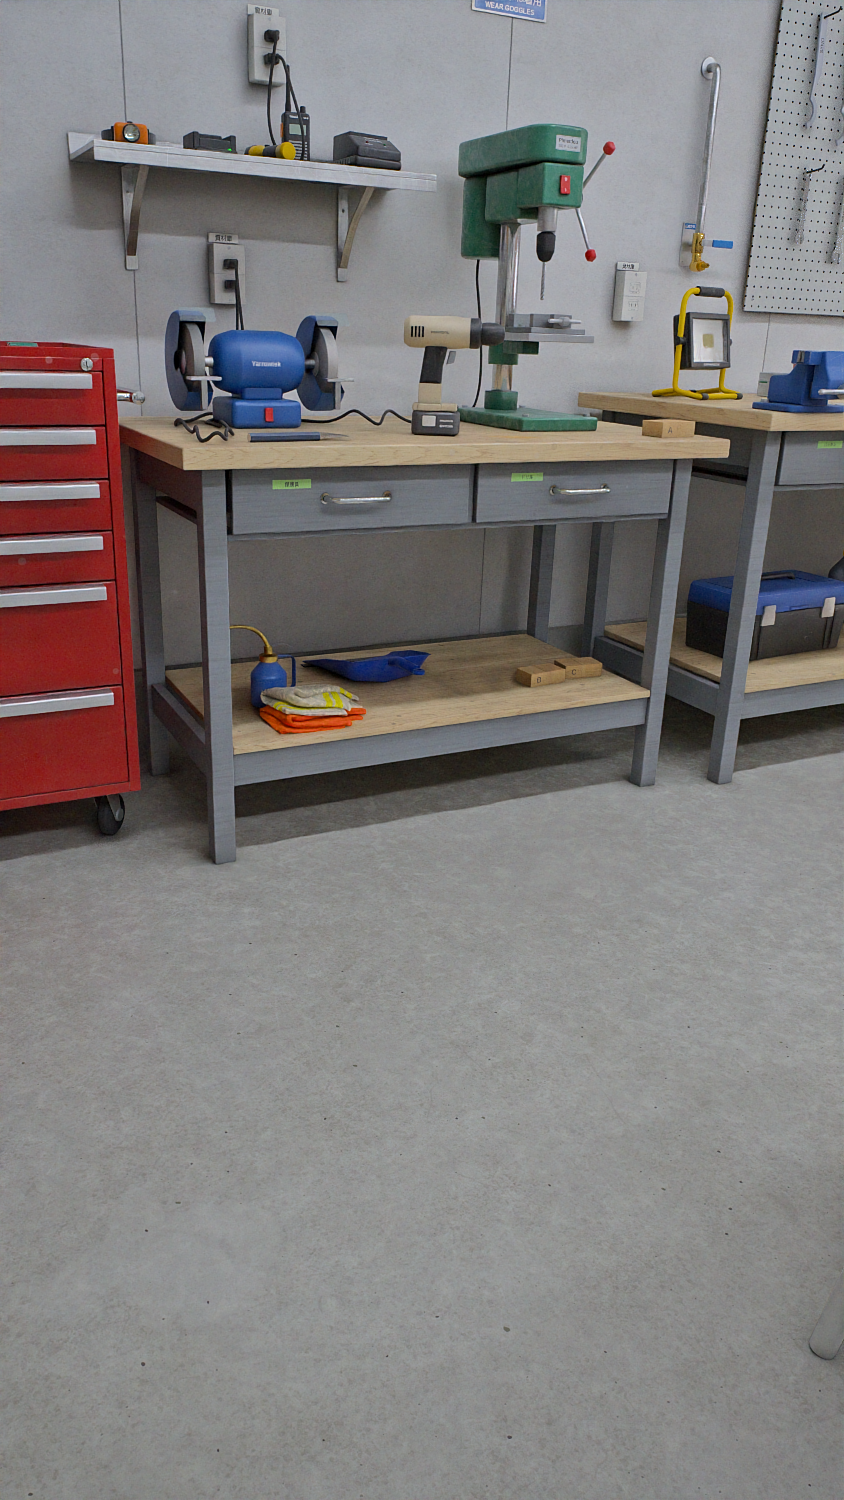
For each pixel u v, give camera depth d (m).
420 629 3.075
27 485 1.988
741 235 3.122
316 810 2.553
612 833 2.488
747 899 2.214
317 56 2.467
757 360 3.292
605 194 2.893
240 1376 1.172
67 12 2.229
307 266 2.609
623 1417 1.142
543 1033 1.766
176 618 2.749
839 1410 1.158
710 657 2.956
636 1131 1.555
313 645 2.943
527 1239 1.363
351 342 2.718
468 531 3.041
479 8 2.587
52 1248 1.325
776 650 2.968
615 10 2.741
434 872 2.280
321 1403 1.146
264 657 2.418
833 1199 1.443
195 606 2.761
